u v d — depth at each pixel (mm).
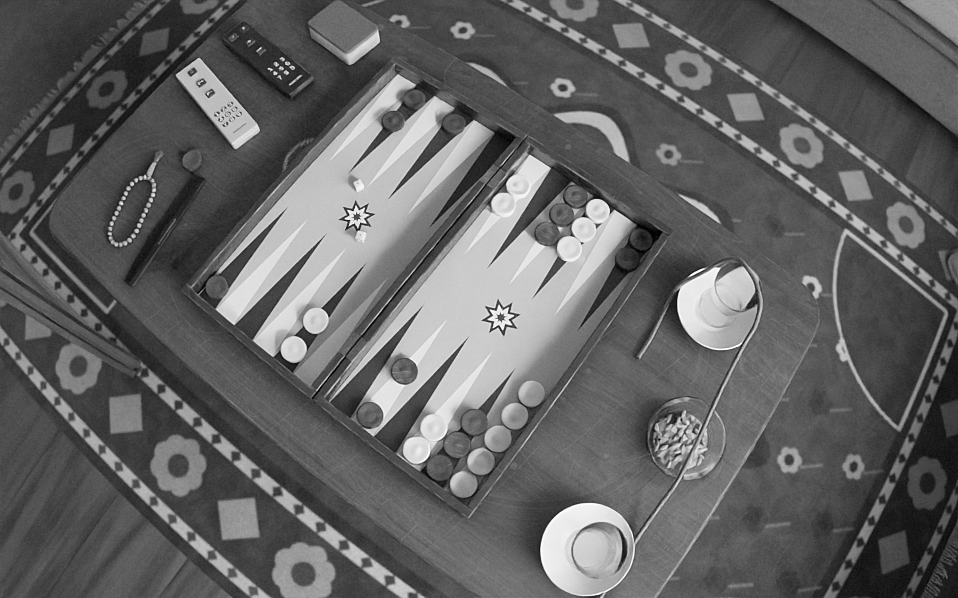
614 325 904
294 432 856
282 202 945
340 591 1212
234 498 1260
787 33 1634
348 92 1008
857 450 1298
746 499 1270
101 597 1193
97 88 1547
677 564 811
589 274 918
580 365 855
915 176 1513
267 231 931
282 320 893
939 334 1378
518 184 947
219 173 966
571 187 947
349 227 934
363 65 1024
